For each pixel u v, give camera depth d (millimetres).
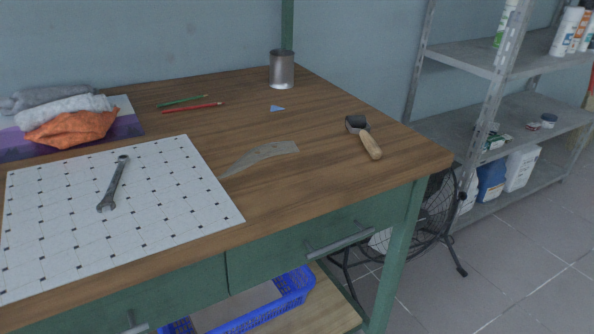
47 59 967
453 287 1587
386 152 820
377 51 1547
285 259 744
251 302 1260
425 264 1689
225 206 637
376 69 1594
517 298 1553
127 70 1081
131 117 907
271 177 721
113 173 704
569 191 2227
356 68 1533
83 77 1030
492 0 1766
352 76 1543
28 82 970
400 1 1480
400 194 849
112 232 573
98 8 970
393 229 973
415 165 780
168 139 821
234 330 1130
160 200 643
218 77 1168
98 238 561
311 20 1314
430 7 1543
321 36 1368
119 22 1010
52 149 770
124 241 558
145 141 815
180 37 1112
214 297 688
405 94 1773
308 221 722
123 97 1006
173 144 804
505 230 1908
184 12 1084
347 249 1449
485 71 1408
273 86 1112
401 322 1434
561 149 2666
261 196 669
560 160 2533
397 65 1649
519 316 1480
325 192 688
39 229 571
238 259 671
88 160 737
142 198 645
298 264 776
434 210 1582
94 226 582
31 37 927
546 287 1608
